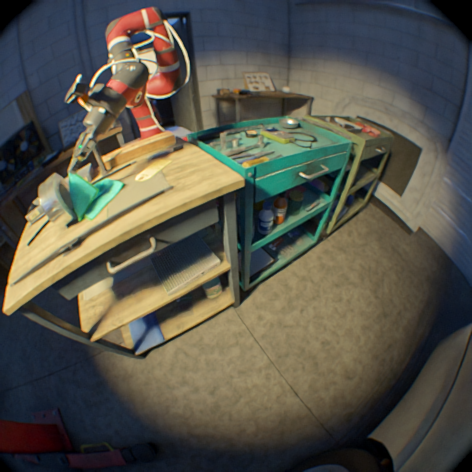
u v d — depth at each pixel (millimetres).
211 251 704
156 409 699
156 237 403
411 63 556
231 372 846
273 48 1552
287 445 548
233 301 971
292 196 803
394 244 1296
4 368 543
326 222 1322
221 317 1052
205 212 439
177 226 418
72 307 1079
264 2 899
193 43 1186
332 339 903
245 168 446
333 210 1322
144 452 447
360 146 721
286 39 1469
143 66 288
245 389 782
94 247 306
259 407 712
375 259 1220
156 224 380
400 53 570
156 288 642
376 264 1190
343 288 1103
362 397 641
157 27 322
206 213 443
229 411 706
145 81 323
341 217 1353
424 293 954
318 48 1301
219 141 661
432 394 239
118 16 547
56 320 374
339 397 678
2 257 1041
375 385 664
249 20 1118
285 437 582
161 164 497
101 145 1520
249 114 2251
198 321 907
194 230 459
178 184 416
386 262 1190
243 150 595
